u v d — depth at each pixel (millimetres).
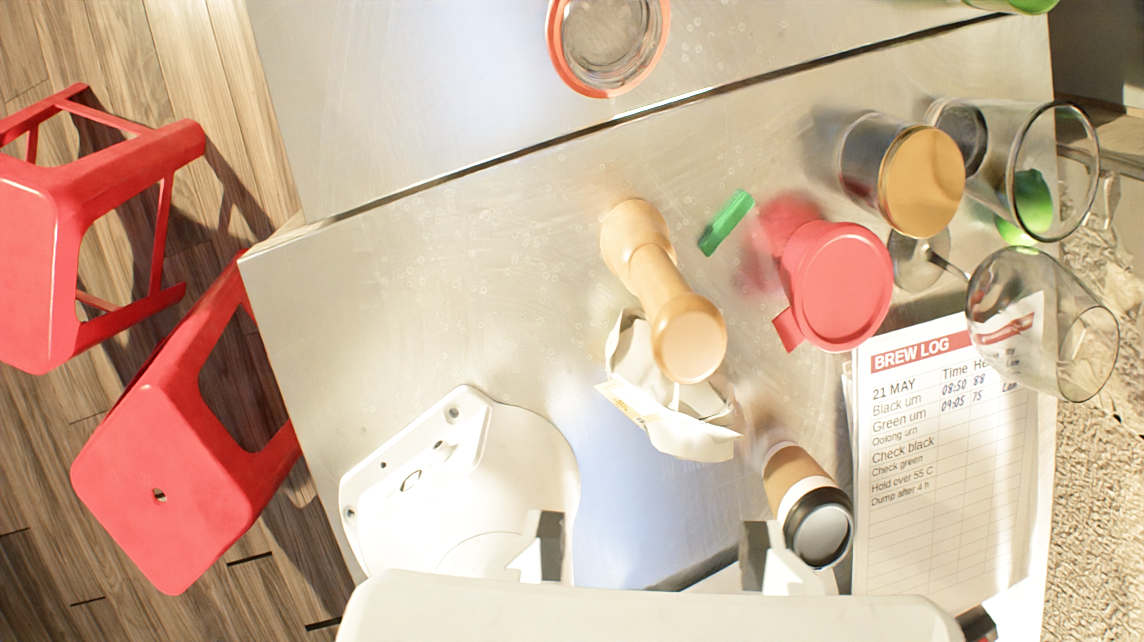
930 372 618
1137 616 728
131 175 1052
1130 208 520
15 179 854
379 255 573
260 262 566
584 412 625
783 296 612
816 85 564
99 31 1211
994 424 642
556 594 221
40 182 872
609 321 605
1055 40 703
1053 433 683
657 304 417
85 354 1383
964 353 616
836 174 586
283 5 513
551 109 553
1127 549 738
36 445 1430
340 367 596
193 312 1136
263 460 1086
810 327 555
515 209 573
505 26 533
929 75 568
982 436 644
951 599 698
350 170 553
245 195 1328
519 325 599
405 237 571
